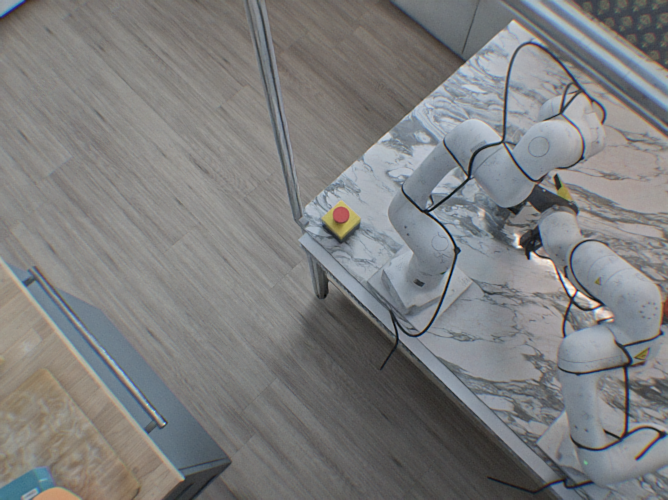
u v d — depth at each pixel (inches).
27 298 47.73
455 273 51.71
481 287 51.81
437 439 77.79
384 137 56.66
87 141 92.24
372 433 78.03
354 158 91.32
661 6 54.54
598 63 13.33
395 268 48.77
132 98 94.82
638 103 13.36
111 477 42.64
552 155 34.14
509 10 14.28
